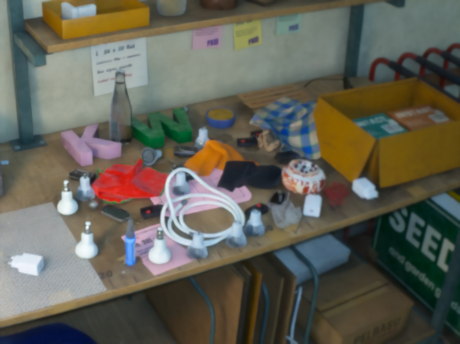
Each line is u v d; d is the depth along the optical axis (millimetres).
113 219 1702
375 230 2605
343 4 1968
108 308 2357
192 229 1651
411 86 2015
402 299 2103
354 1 1978
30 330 2221
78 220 1705
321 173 1766
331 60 2372
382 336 2094
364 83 2313
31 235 1660
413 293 2439
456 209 2203
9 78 1992
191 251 1553
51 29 1819
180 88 2206
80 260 1570
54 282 1508
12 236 1659
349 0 1970
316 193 1752
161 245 1531
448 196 2273
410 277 2443
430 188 1738
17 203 1779
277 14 1903
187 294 2038
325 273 2442
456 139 1775
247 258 1625
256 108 2163
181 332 2142
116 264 1552
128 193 1761
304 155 1899
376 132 1831
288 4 1939
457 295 2209
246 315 1774
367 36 2383
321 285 2198
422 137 1737
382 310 2068
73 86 2074
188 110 2156
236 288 1730
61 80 2051
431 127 1739
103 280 1507
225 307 1810
